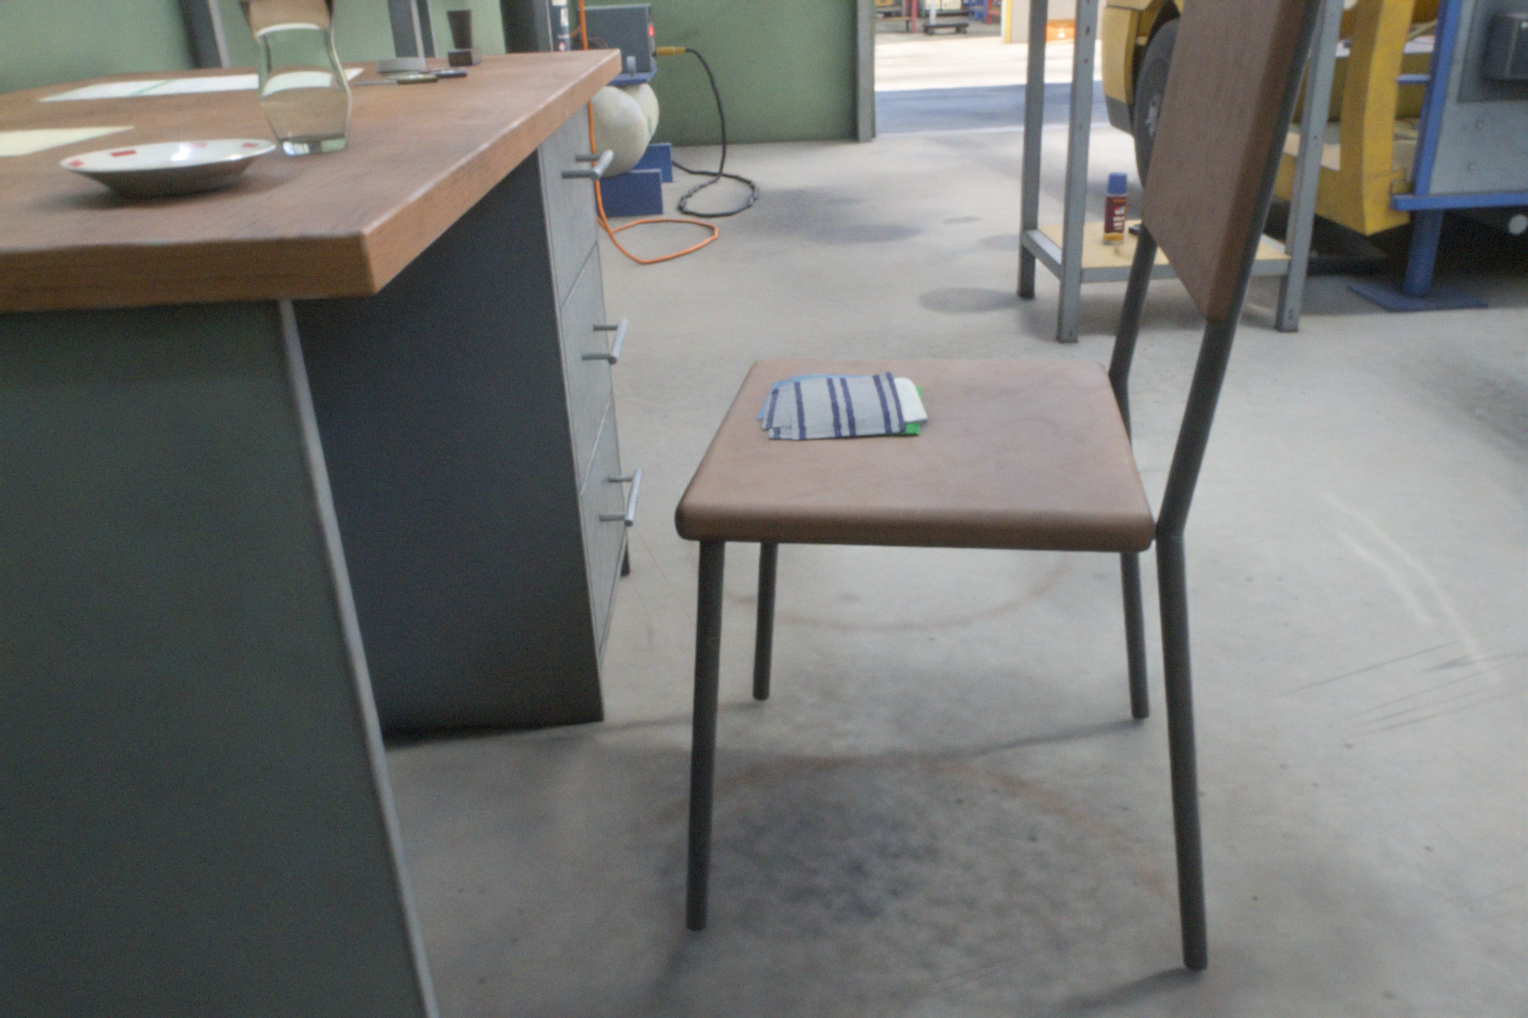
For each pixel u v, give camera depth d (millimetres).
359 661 617
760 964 1125
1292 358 2686
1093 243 3008
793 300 3338
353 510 1377
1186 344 2814
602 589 1541
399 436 1342
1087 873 1217
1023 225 3197
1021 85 8460
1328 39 2600
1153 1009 1058
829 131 6306
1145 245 1205
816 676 1575
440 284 1274
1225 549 1854
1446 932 1125
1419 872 1198
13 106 1163
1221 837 1258
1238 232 831
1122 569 1364
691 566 1881
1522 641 1578
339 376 1312
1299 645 1593
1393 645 1583
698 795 1091
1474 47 2628
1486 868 1199
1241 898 1176
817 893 1208
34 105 1163
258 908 670
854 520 956
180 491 567
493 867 1264
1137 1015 1052
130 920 671
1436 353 2674
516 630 1445
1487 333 2791
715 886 1223
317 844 653
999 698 1510
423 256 1261
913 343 2916
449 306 1284
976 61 10555
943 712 1488
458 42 1409
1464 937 1118
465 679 1472
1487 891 1170
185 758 628
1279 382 2544
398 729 1499
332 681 611
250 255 503
